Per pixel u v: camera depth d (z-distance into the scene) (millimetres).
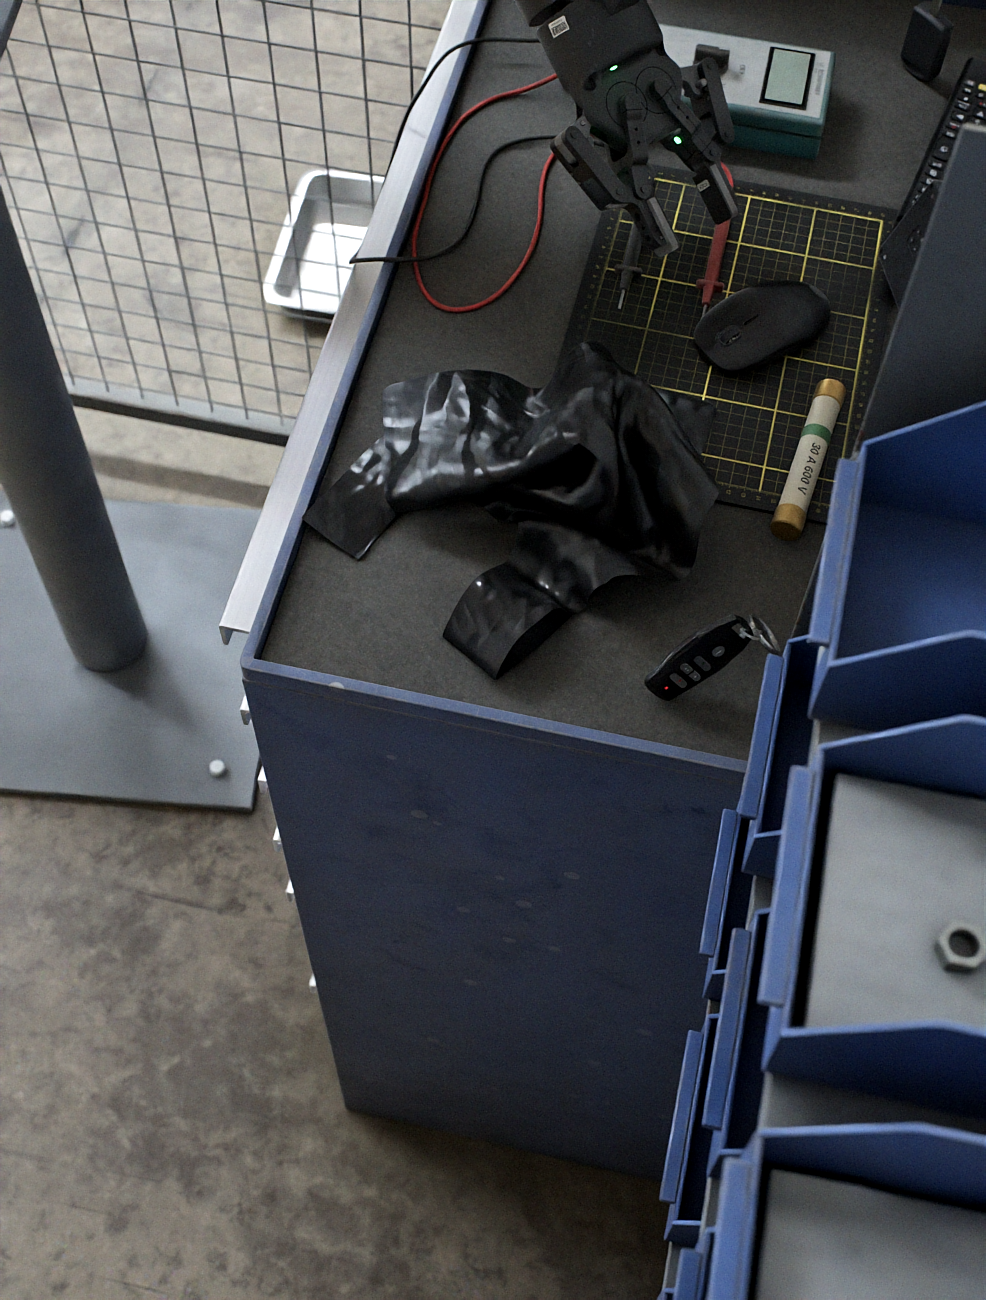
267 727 1022
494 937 1249
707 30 1291
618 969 1247
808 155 1211
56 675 2090
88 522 1839
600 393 982
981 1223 479
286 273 2461
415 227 1164
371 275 1187
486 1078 1584
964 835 532
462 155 1210
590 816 1026
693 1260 598
